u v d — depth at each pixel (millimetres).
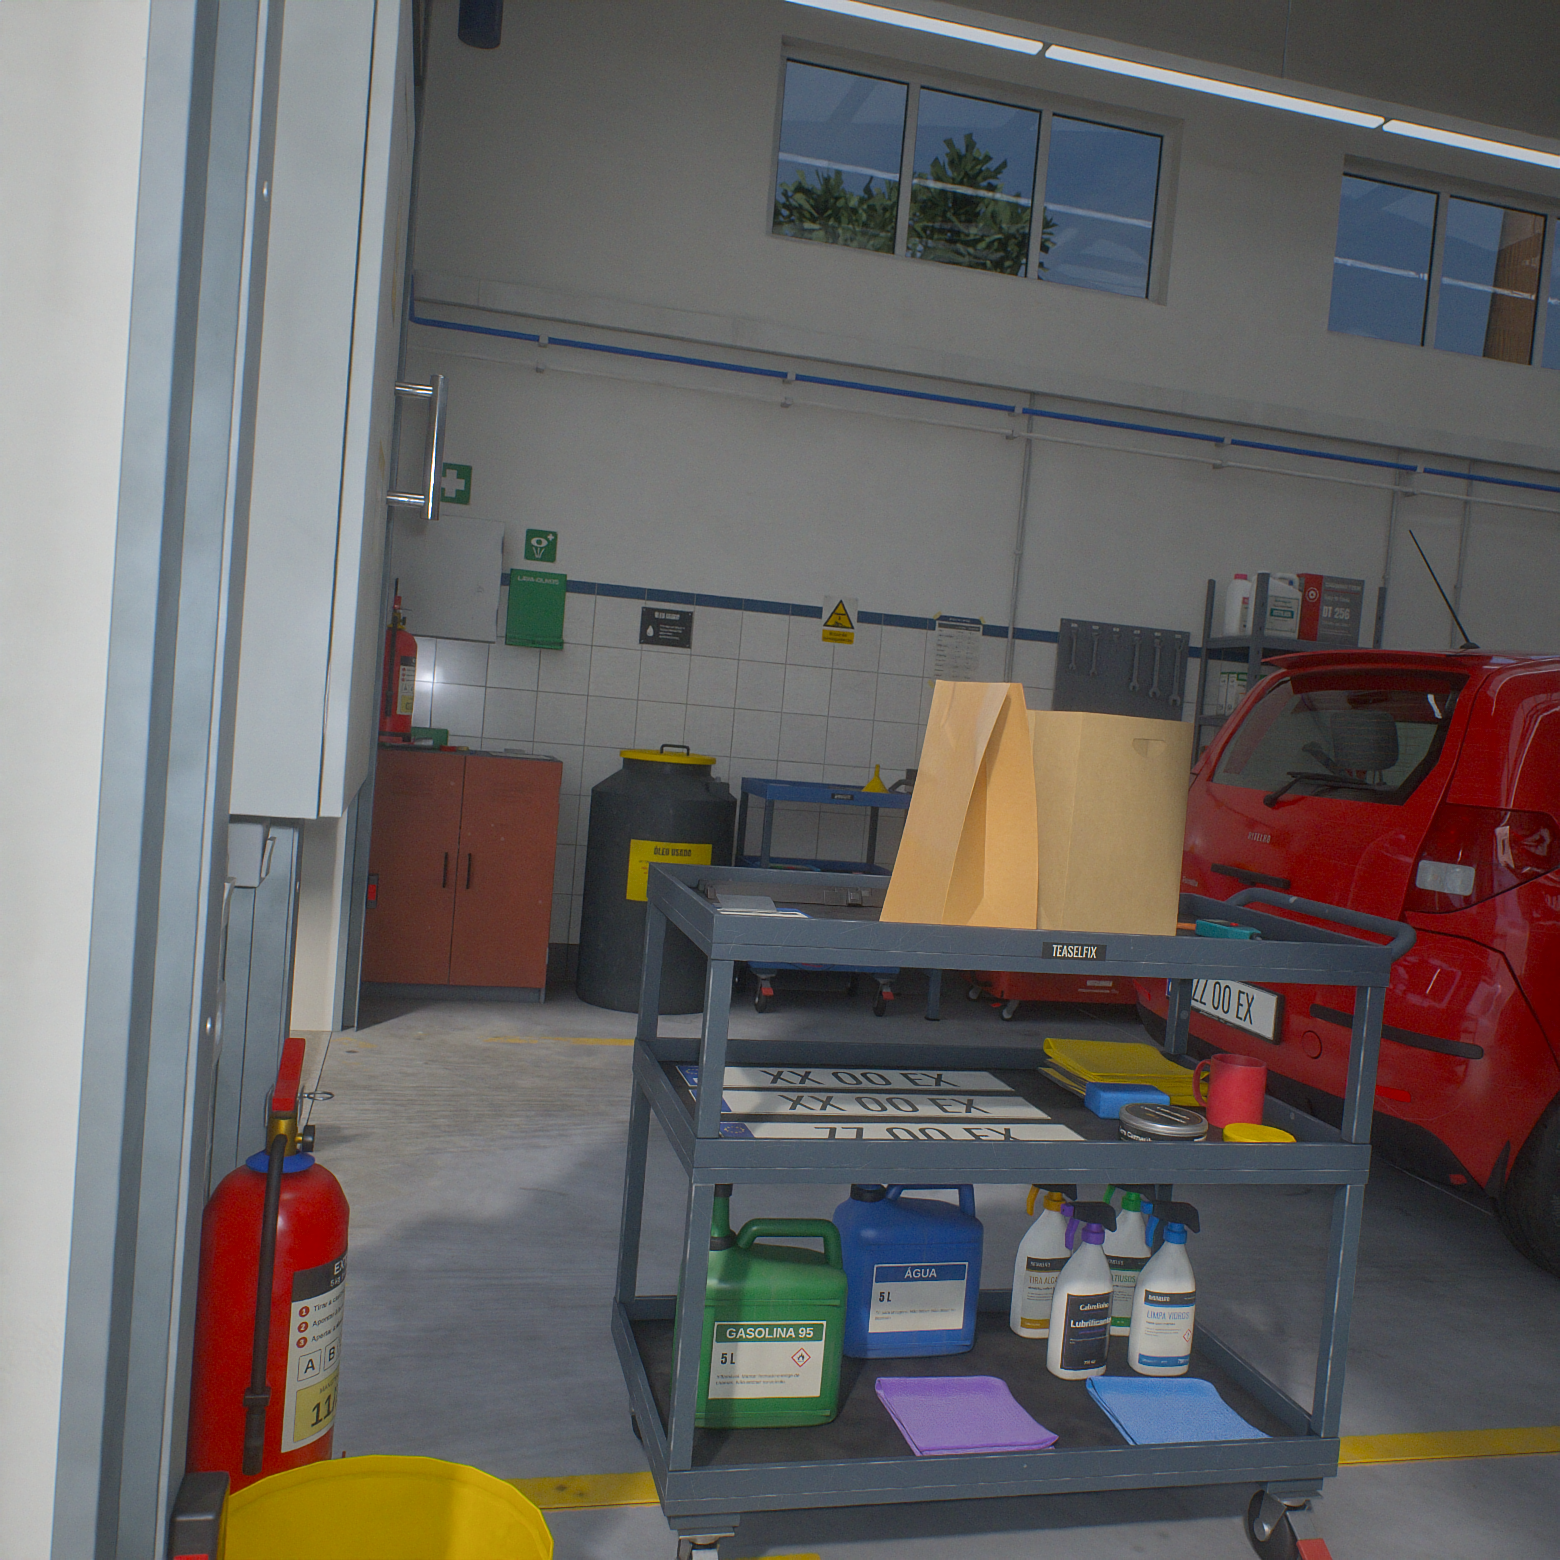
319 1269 1544
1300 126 6259
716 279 5670
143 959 1041
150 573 992
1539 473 6682
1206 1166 1891
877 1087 2162
